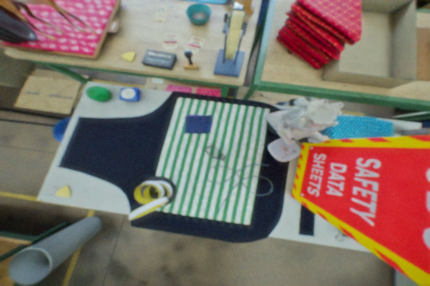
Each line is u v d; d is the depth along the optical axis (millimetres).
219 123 349
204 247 976
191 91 898
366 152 193
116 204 322
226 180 325
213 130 346
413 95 343
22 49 328
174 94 367
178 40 351
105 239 989
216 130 346
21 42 321
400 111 1137
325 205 229
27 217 1017
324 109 228
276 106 361
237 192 320
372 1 357
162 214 317
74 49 324
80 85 1149
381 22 375
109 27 336
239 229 310
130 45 349
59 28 335
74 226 878
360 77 316
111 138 348
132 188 327
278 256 963
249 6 343
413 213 135
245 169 329
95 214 1018
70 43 327
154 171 334
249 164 331
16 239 802
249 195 319
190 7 346
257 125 347
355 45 363
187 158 334
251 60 1228
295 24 308
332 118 225
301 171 313
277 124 290
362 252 963
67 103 1121
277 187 325
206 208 315
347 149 222
